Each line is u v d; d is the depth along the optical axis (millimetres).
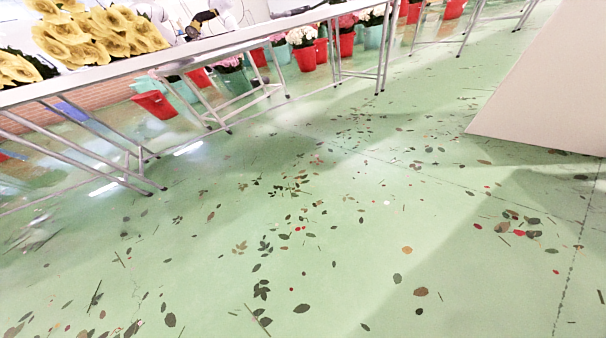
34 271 968
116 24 695
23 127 3428
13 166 2232
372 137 1296
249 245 847
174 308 707
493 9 3939
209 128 1888
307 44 2606
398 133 1274
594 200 714
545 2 3498
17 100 666
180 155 1635
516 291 562
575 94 743
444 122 1269
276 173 1198
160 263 864
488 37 2528
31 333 737
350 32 2958
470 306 556
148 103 2227
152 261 880
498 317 528
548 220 692
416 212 815
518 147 982
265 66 3954
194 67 1288
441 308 565
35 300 842
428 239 721
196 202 1134
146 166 1600
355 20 2802
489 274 605
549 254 615
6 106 678
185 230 984
